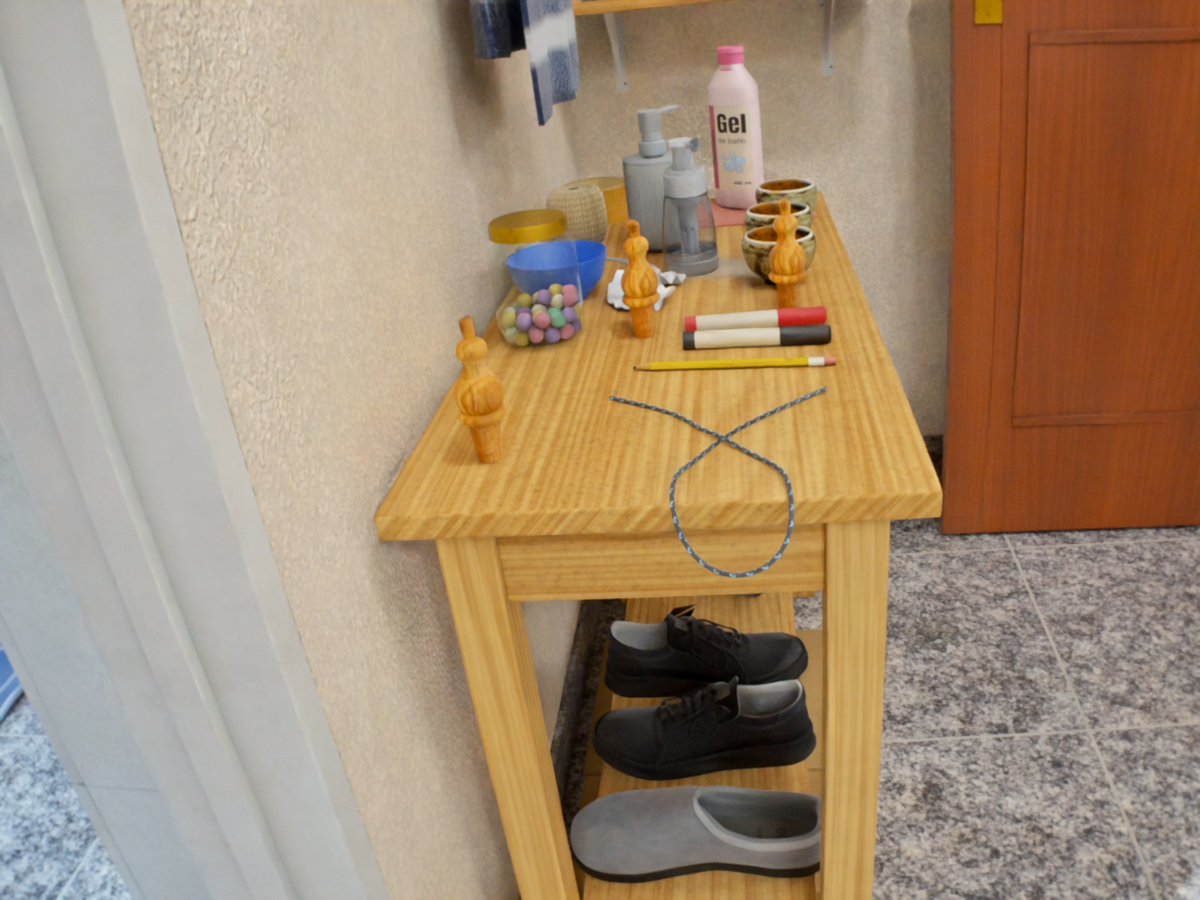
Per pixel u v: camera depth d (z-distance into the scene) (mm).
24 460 525
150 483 523
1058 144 1419
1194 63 1333
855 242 1790
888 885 1118
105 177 445
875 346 863
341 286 693
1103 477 1658
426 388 873
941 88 1647
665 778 1102
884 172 1726
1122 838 1123
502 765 828
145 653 566
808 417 751
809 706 1380
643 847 965
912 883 1115
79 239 461
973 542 1731
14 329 488
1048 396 1605
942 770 1268
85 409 492
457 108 1006
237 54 546
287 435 600
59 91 427
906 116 1676
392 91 810
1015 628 1506
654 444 739
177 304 482
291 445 605
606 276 1132
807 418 750
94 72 422
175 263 481
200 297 504
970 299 1550
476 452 742
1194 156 1393
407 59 851
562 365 901
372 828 689
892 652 1495
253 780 624
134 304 474
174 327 479
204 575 548
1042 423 1623
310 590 620
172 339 481
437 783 838
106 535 528
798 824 1003
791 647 1216
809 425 739
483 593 746
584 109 1729
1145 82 1357
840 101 1677
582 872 1170
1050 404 1611
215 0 520
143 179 453
